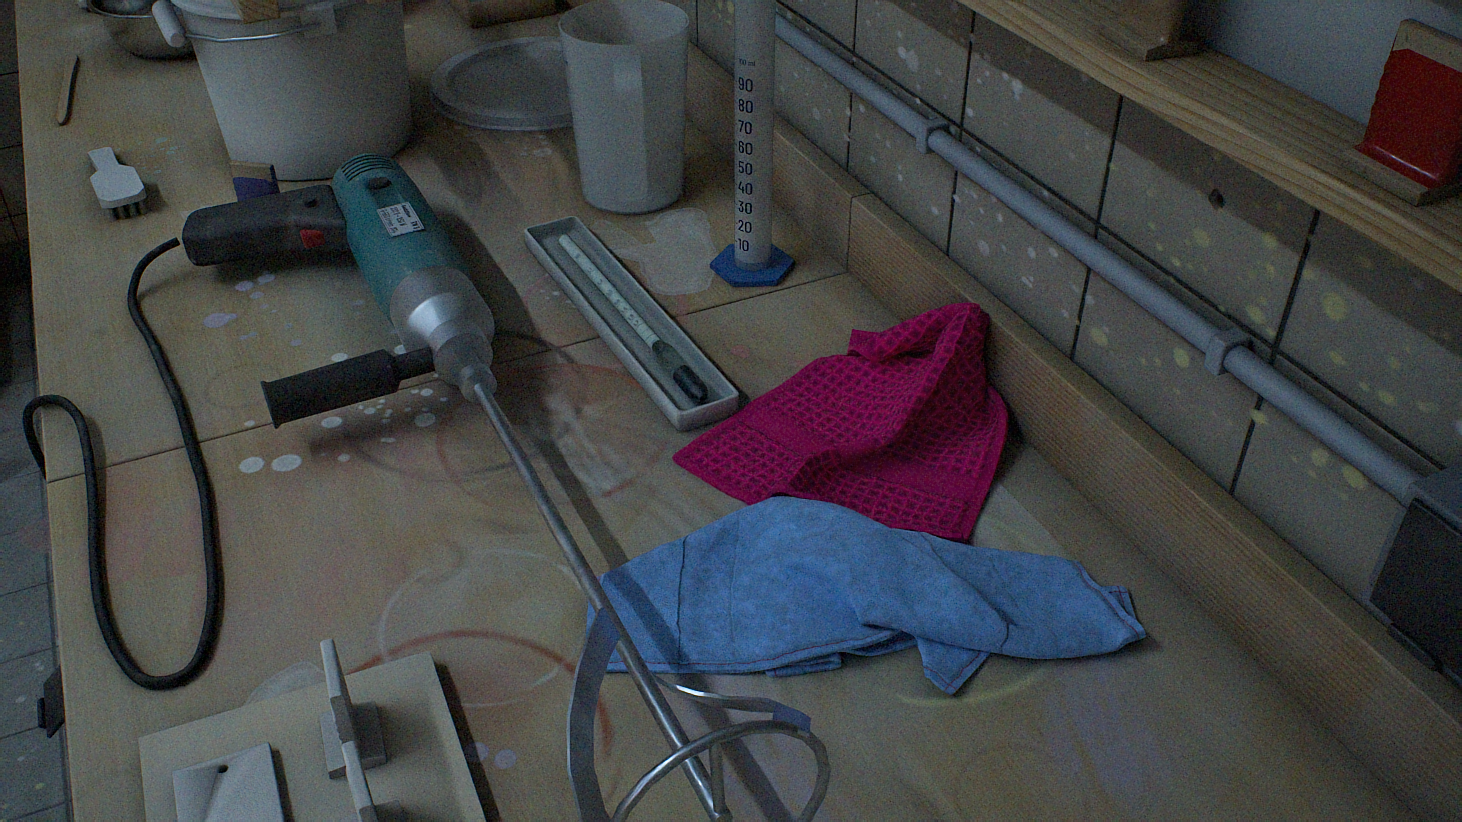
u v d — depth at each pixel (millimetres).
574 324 1019
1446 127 484
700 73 1251
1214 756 684
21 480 2259
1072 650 731
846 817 657
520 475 794
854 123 1045
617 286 1056
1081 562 803
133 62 1455
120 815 658
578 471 875
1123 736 695
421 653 731
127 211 1173
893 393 905
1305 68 578
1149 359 787
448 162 1245
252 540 823
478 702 717
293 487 864
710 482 861
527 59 1432
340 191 1070
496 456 889
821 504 804
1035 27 660
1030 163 843
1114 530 826
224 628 762
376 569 802
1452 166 490
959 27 875
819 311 1031
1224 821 652
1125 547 813
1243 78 594
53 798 1727
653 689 647
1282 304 675
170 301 1050
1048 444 873
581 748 613
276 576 797
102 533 829
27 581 2058
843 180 1060
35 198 1196
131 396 947
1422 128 495
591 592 705
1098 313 821
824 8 1039
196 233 1039
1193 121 576
